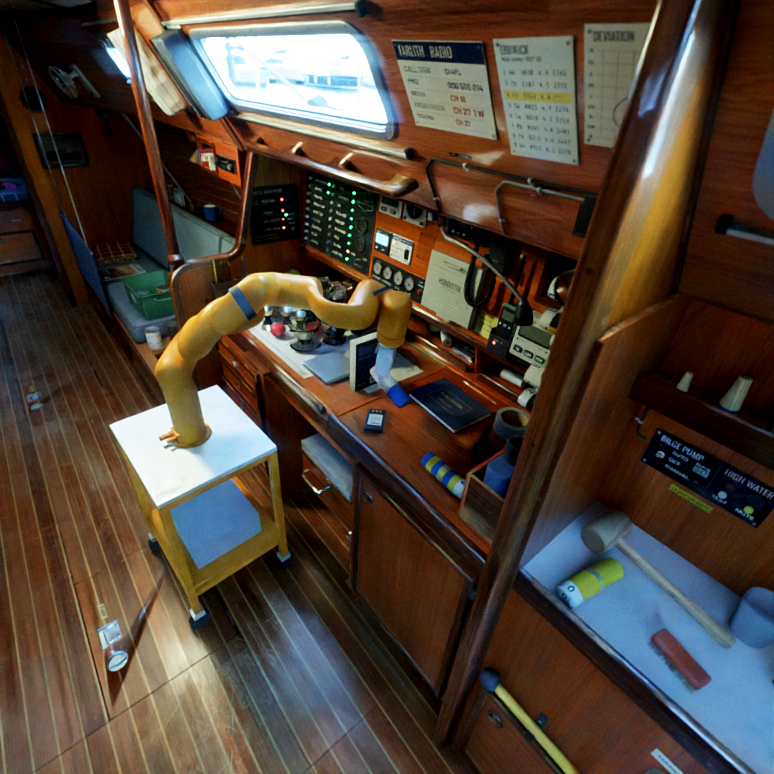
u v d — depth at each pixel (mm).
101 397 2649
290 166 1836
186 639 1562
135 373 2869
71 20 2094
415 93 813
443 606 1125
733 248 595
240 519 1610
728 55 449
